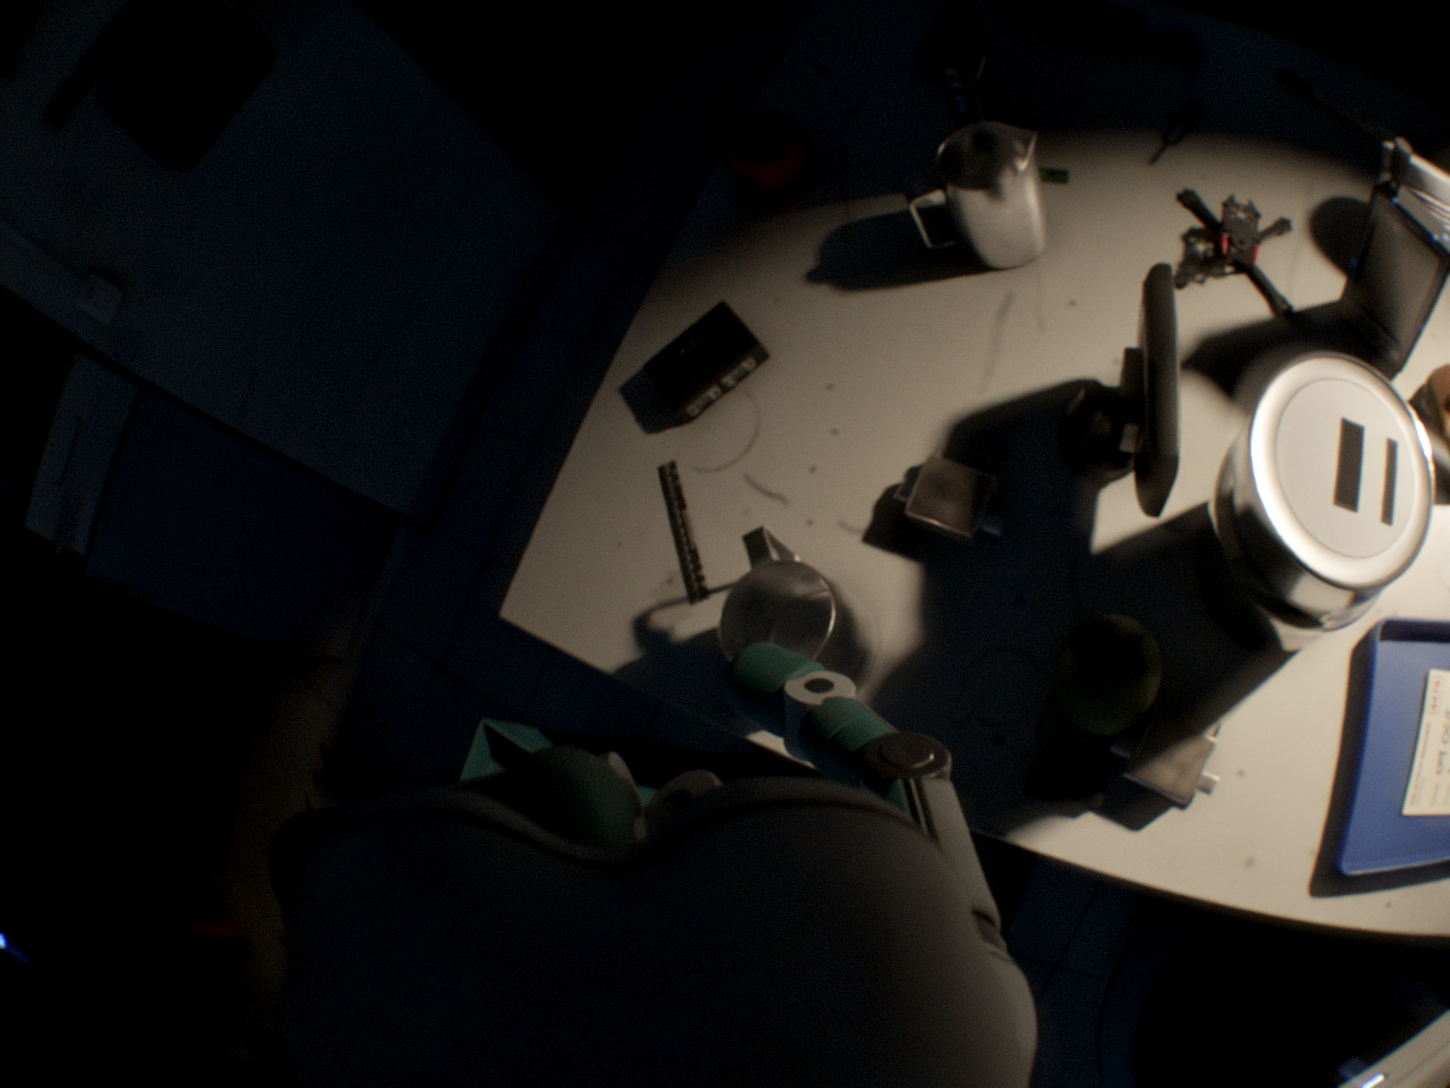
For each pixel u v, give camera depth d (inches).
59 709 87.72
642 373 26.96
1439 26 38.80
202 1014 63.44
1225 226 18.27
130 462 46.61
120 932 47.76
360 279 59.52
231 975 67.98
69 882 62.74
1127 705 15.09
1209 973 27.55
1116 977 31.85
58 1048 21.18
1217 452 18.14
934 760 5.45
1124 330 20.38
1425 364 15.26
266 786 74.50
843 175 26.56
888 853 2.48
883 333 23.61
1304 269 18.17
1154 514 16.37
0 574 79.45
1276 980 25.14
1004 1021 2.31
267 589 63.43
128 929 49.25
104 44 24.32
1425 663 13.11
